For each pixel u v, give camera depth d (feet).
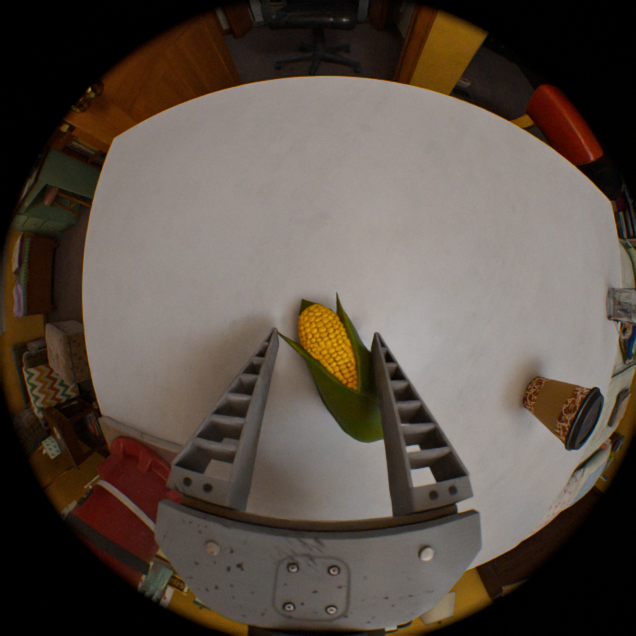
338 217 0.666
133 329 0.722
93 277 0.701
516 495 0.810
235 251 0.683
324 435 0.748
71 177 1.786
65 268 3.494
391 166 0.640
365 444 0.750
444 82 2.145
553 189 0.605
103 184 0.645
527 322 0.687
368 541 0.168
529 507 0.843
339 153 0.639
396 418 0.349
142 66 0.522
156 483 0.651
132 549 0.293
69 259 3.463
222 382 0.733
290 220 0.670
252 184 0.657
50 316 3.688
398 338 0.704
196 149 0.637
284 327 0.707
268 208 0.666
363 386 0.524
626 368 1.435
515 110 2.748
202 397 0.743
